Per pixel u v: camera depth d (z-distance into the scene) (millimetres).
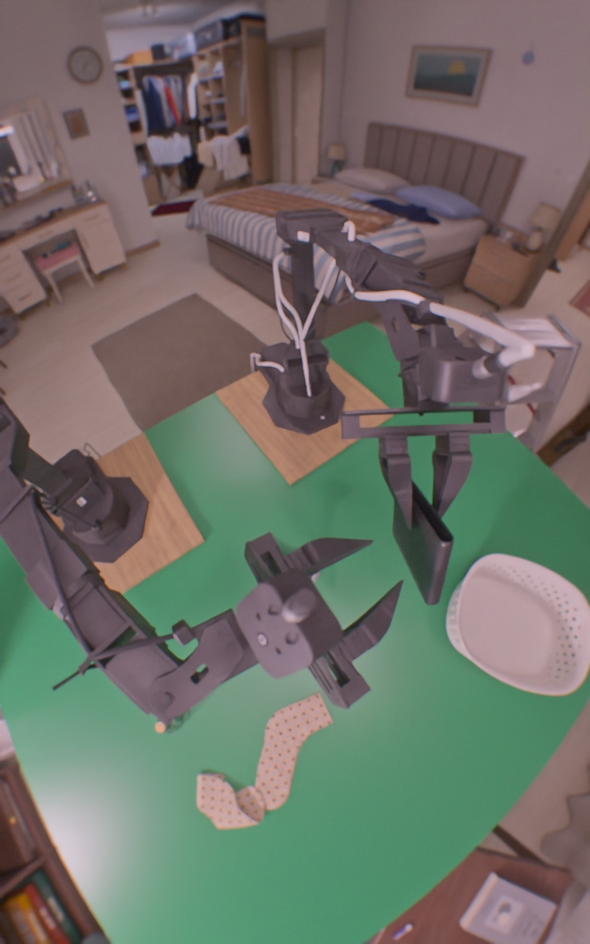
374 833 325
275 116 2857
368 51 1777
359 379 844
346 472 689
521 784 337
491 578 533
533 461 692
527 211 1855
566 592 443
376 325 2158
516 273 1969
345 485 673
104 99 1751
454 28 1223
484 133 1689
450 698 438
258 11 2022
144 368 1938
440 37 1337
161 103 3135
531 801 694
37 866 545
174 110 3292
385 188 2238
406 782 368
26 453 252
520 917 244
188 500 661
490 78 1350
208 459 715
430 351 179
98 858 289
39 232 2033
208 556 595
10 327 2248
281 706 450
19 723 403
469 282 2361
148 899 257
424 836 313
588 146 1208
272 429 742
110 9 1639
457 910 287
